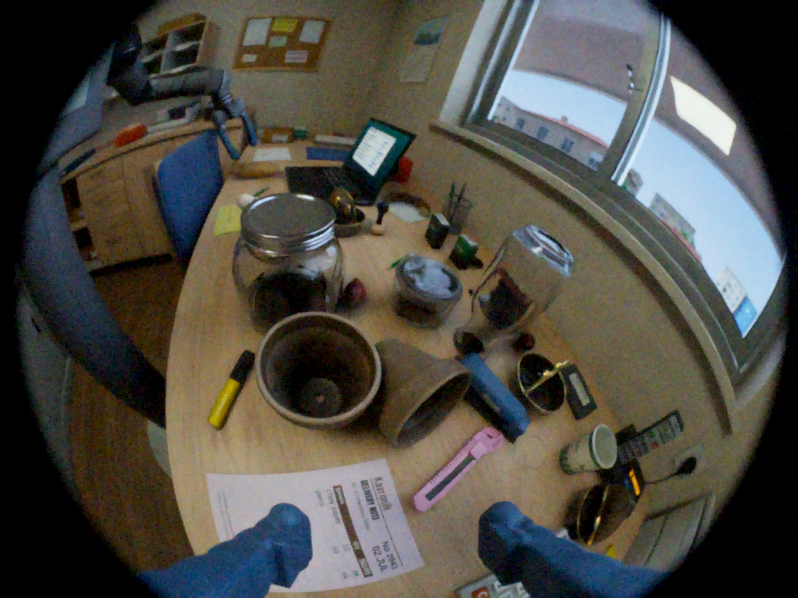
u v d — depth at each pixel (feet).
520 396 1.036
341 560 0.438
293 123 4.188
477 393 1.053
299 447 0.708
